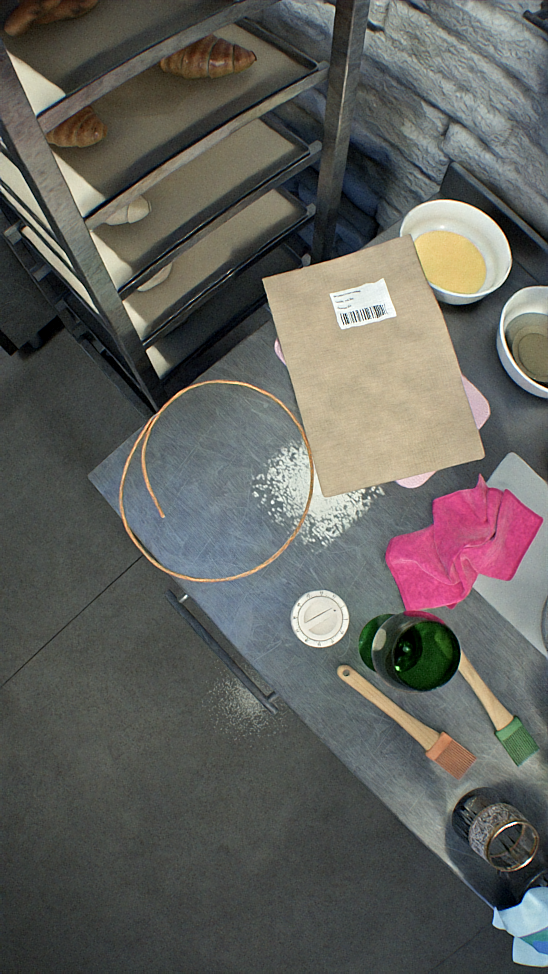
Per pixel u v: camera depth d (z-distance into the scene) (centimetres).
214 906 154.3
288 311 81.3
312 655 76.3
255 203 90.4
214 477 79.2
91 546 168.3
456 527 76.8
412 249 74.3
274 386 80.9
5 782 158.9
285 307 81.4
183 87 58.8
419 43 65.8
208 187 73.7
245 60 55.5
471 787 73.8
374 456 78.6
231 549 78.0
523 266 83.2
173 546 78.1
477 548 73.8
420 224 80.7
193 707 162.5
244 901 154.6
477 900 154.0
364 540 78.2
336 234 130.4
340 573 77.6
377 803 158.8
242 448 79.7
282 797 159.1
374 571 77.7
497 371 81.3
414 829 73.1
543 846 72.4
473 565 74.9
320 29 77.2
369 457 78.6
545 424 80.3
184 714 162.3
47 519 169.3
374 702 74.7
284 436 80.0
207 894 154.9
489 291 75.4
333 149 70.8
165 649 164.6
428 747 73.7
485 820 62.8
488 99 66.4
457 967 150.5
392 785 74.0
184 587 77.4
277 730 161.7
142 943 152.2
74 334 155.6
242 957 151.8
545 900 58.8
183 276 88.6
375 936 152.7
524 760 74.2
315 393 79.6
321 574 77.6
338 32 51.3
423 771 74.2
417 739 74.0
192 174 74.1
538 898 59.7
